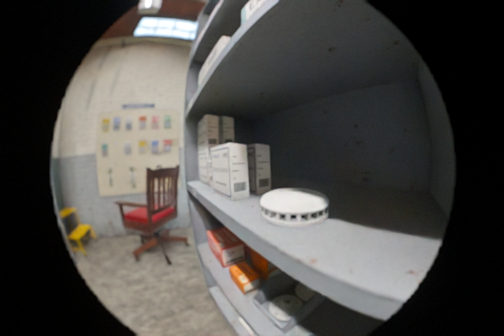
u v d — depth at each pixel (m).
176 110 1.754
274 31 0.193
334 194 0.353
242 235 0.223
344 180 0.479
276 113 0.746
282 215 0.217
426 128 0.204
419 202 0.175
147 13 1.056
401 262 0.071
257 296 0.326
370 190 0.344
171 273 0.939
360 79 0.319
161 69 1.551
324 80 0.373
